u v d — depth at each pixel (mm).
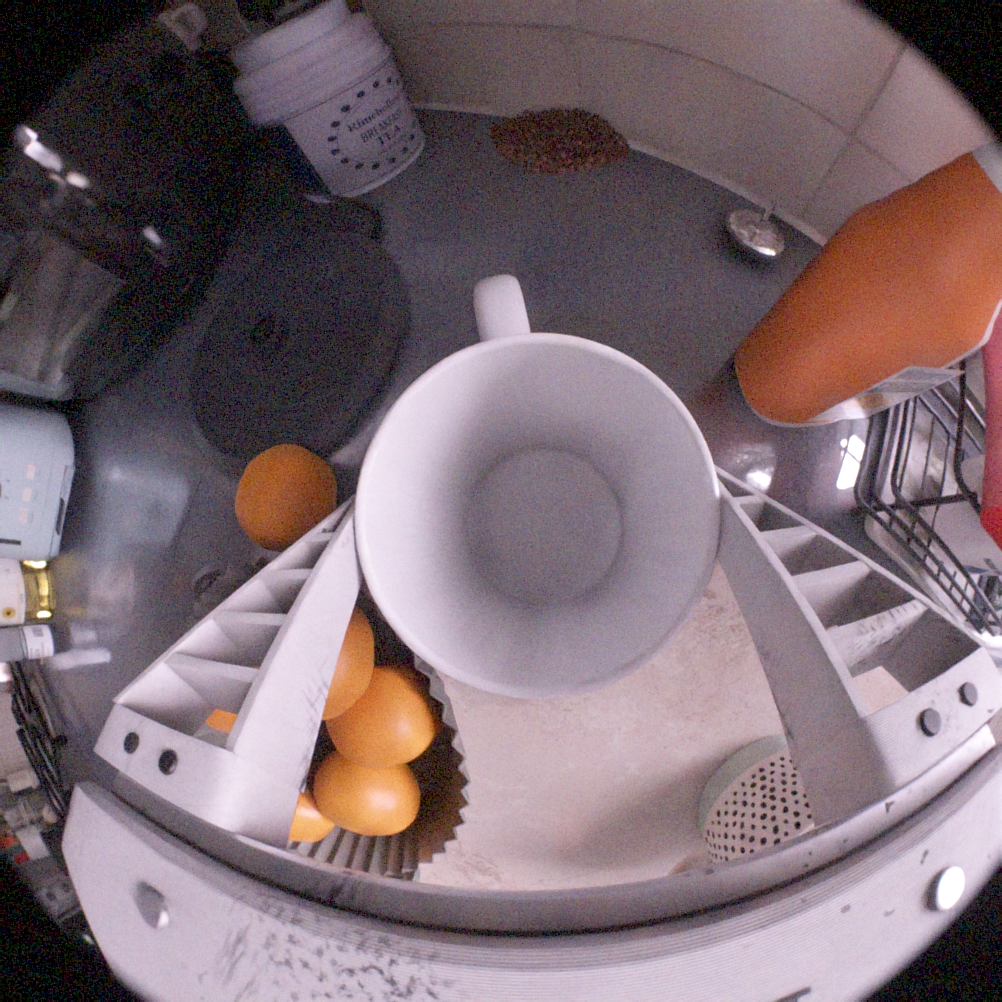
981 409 157
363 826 143
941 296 53
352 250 222
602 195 218
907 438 170
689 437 82
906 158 77
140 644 238
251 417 219
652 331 204
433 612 105
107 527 257
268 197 267
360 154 206
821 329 107
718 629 184
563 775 186
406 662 202
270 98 129
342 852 161
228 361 228
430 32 156
